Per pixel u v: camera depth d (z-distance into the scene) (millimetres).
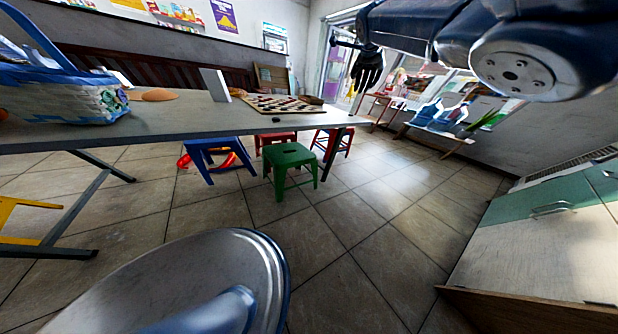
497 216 880
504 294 429
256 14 2962
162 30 1353
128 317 313
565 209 576
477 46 118
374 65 468
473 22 136
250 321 315
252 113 521
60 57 286
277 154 747
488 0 91
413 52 232
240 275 402
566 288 358
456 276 610
